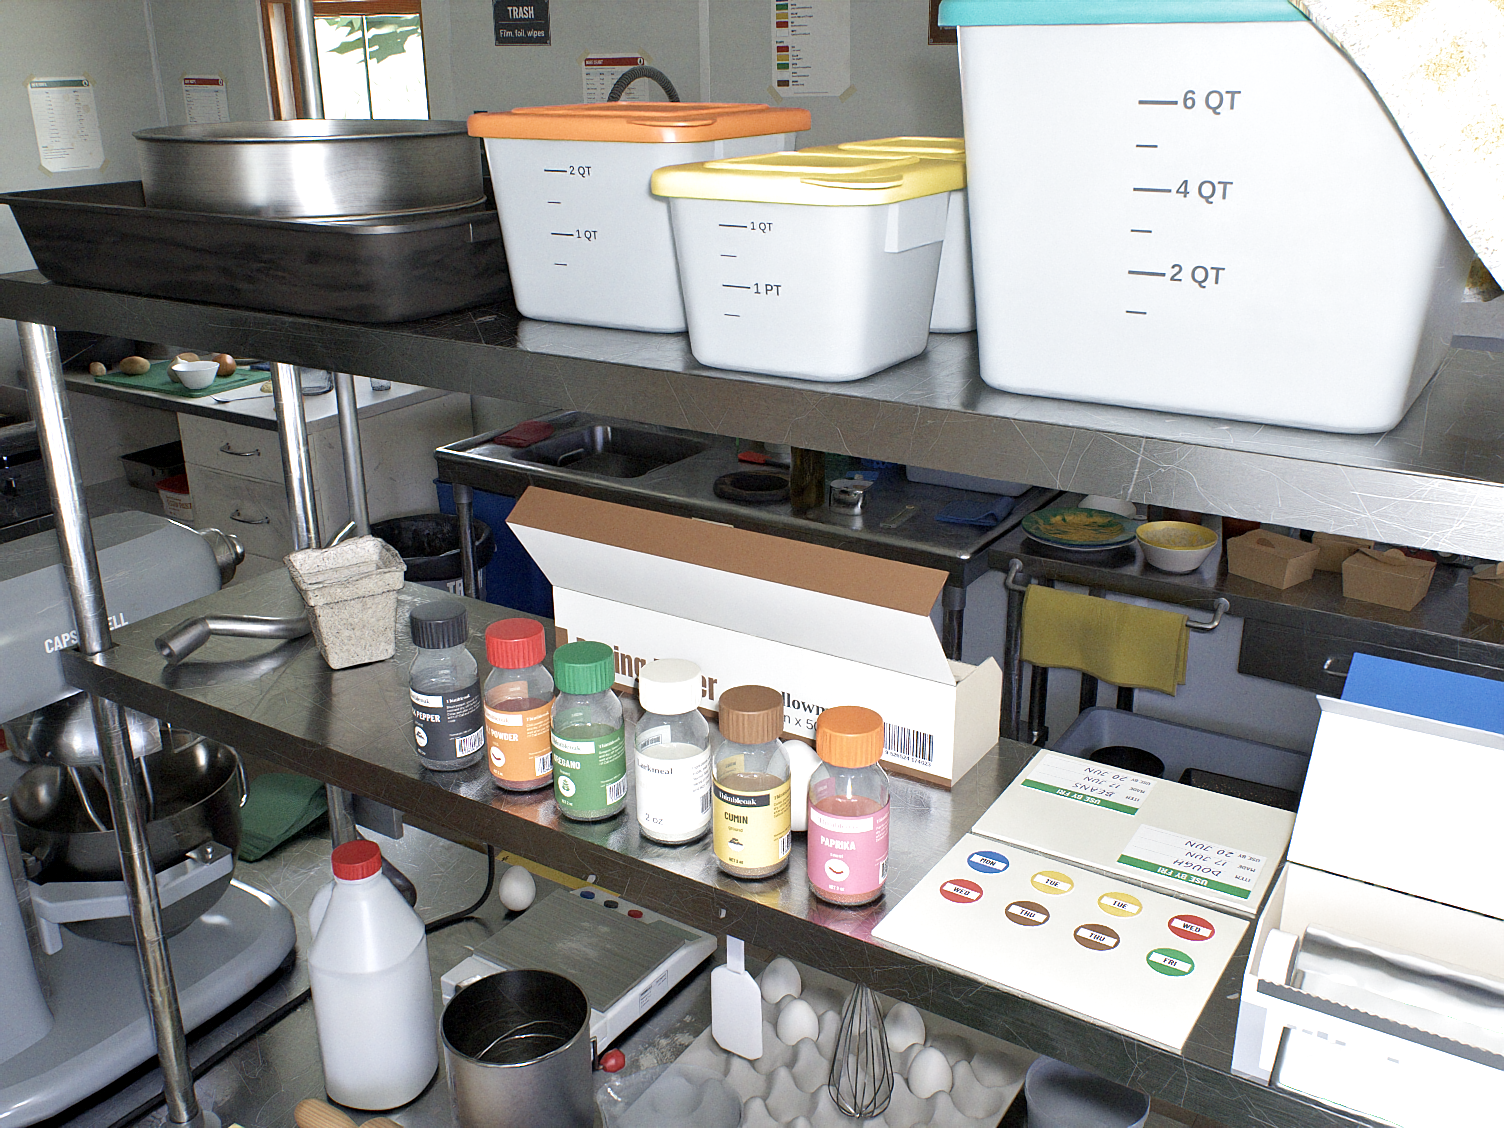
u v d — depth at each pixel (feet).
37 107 14.069
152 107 15.125
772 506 10.109
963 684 2.931
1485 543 1.725
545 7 12.104
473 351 2.555
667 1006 4.848
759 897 2.600
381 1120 4.097
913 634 2.795
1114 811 2.864
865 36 10.610
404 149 2.971
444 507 13.498
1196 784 10.153
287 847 5.831
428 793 3.021
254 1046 4.668
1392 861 2.200
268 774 6.190
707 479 10.751
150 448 15.351
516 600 13.398
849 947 2.496
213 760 5.167
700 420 2.322
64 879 4.596
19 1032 4.428
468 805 2.959
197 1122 4.243
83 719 4.456
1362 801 2.245
